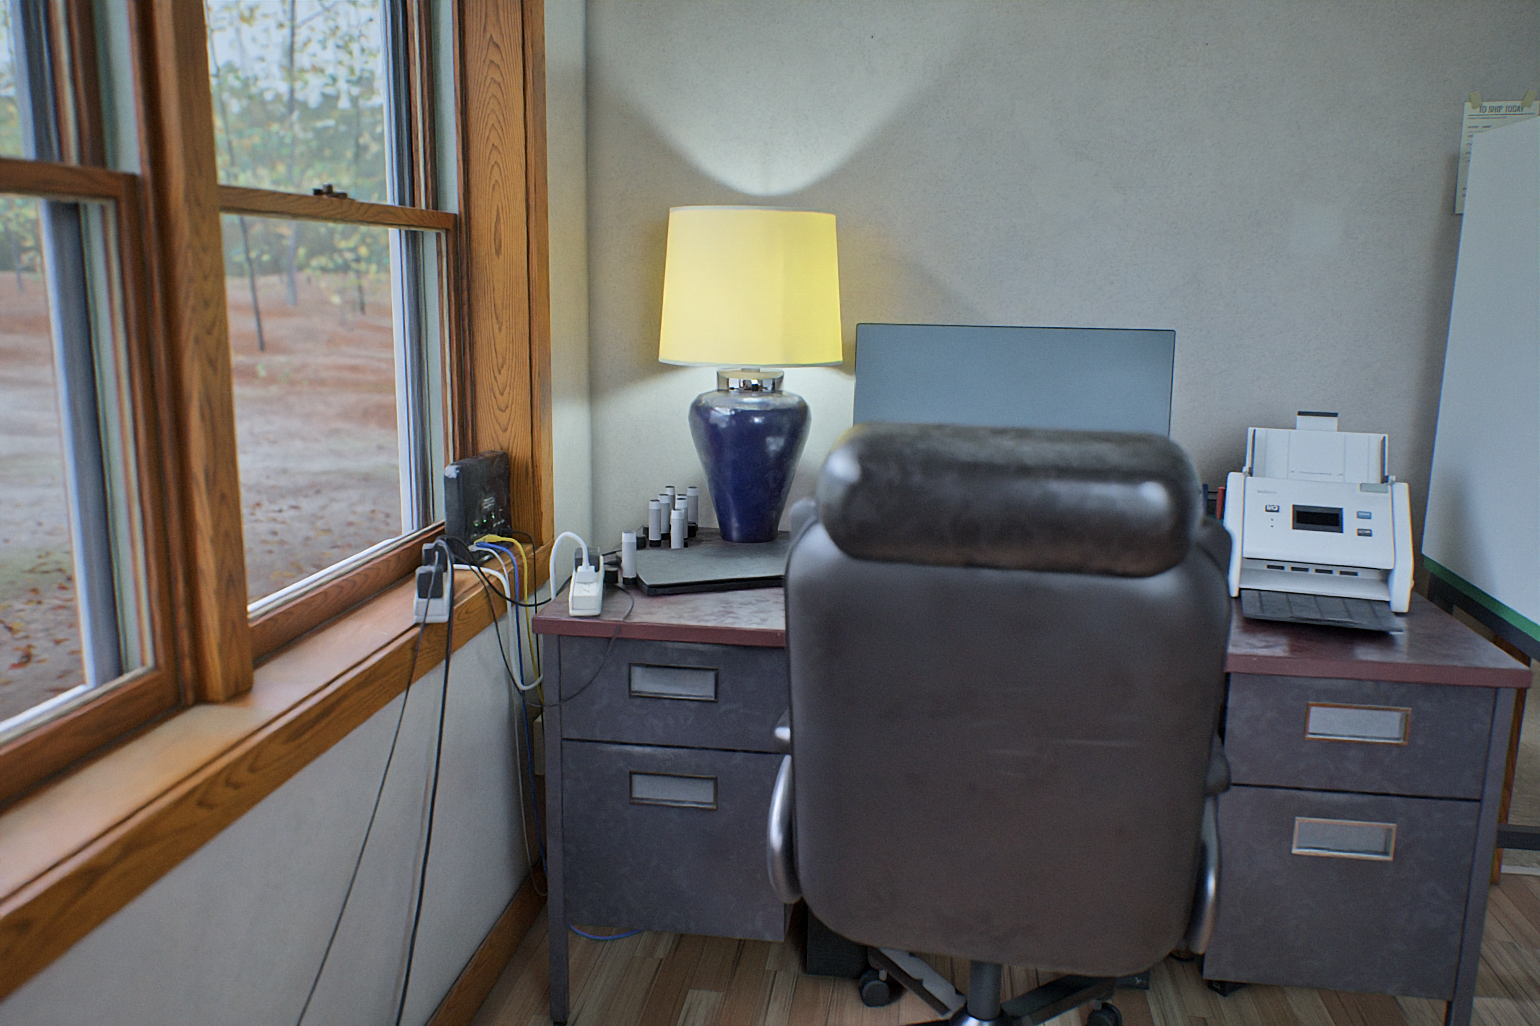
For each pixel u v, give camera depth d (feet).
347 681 5.431
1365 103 8.180
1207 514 8.159
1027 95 8.456
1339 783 6.251
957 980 7.684
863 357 8.117
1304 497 7.276
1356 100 8.184
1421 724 6.137
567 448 8.752
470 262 7.777
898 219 8.733
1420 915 6.327
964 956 5.475
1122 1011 7.387
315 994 5.390
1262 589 7.276
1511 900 8.790
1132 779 4.837
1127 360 7.895
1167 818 4.909
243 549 5.158
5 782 4.100
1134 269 8.582
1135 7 8.257
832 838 5.314
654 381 9.200
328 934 5.486
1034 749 4.876
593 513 9.467
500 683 7.575
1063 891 5.153
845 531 4.623
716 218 7.732
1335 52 8.145
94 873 3.812
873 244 8.790
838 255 8.838
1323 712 6.257
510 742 7.805
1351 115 8.206
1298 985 6.489
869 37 8.522
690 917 6.895
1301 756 6.250
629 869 6.888
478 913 7.363
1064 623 4.603
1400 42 8.081
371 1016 5.960
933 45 8.476
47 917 3.614
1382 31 8.083
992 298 8.751
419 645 6.045
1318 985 6.474
